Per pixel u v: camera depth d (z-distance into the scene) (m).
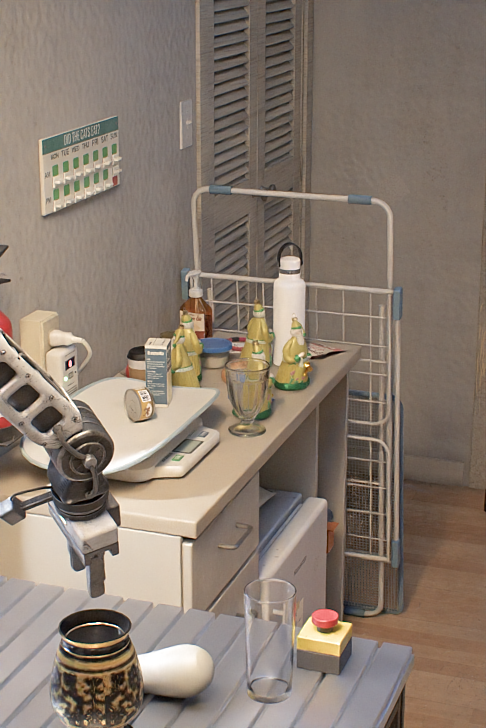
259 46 3.958
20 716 2.014
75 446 1.627
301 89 4.365
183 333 3.029
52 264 2.887
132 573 2.518
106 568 2.534
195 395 2.903
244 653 2.185
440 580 4.007
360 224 4.519
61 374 2.782
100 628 1.934
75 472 1.645
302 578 3.120
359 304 4.599
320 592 3.282
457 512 4.457
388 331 3.391
